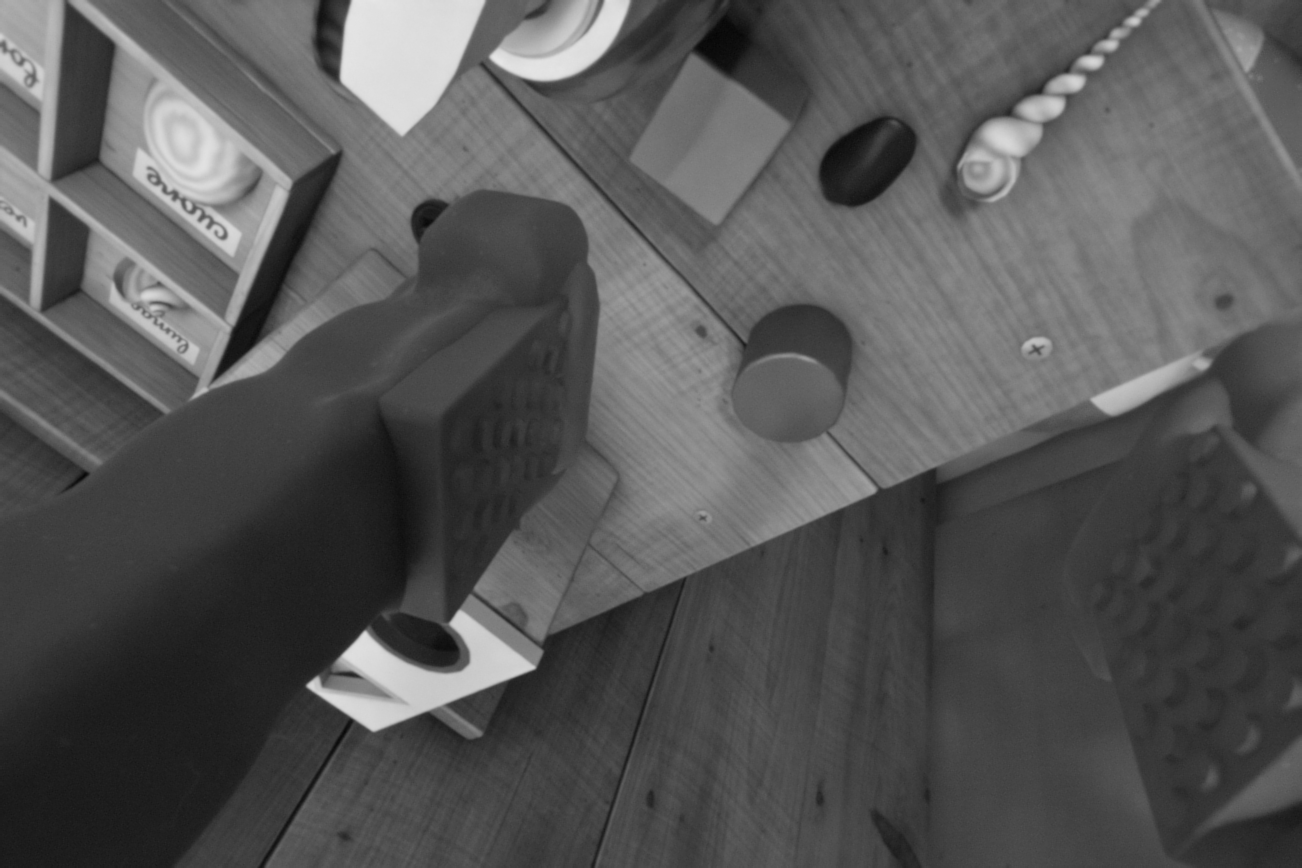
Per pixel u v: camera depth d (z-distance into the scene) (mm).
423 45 69
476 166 262
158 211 319
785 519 330
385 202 285
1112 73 185
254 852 369
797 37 203
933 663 931
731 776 597
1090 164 200
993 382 252
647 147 204
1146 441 67
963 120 203
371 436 53
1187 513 61
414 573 62
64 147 287
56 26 243
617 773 527
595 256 271
